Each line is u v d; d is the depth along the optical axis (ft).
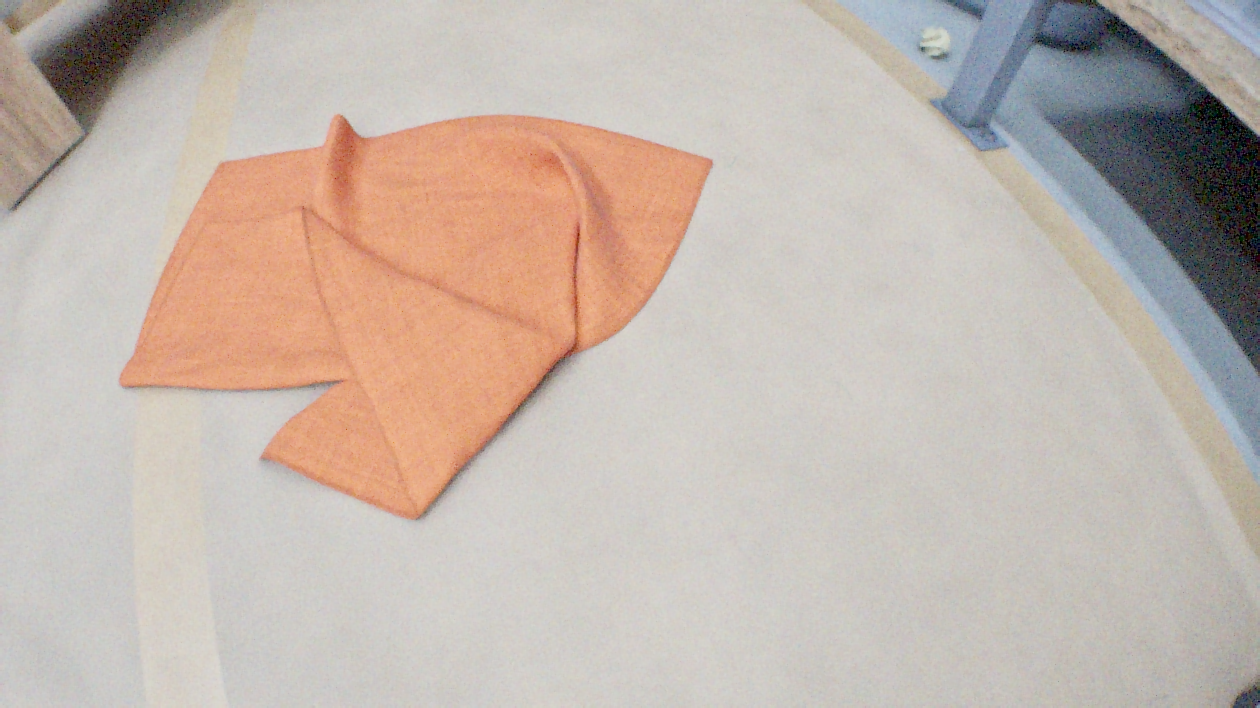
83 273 1.201
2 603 0.767
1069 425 1.020
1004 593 0.856
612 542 0.912
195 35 1.893
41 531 0.853
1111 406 1.044
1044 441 1.002
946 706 0.768
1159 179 1.521
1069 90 1.765
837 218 1.280
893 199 1.326
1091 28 1.832
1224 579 0.830
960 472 0.972
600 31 1.700
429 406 0.973
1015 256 1.253
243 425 0.995
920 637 0.827
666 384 1.054
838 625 0.843
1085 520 0.916
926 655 0.812
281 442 0.931
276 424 0.998
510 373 0.982
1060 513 0.926
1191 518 0.905
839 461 0.983
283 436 0.939
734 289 1.165
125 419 0.991
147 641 0.776
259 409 1.013
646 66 1.586
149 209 1.314
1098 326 1.156
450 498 0.941
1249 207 1.526
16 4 1.145
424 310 1.051
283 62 1.675
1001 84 1.348
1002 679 0.782
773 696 0.791
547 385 1.050
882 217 1.290
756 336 1.109
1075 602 0.838
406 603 0.852
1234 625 0.778
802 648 0.827
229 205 1.295
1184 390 1.067
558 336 1.067
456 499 0.941
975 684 0.782
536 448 0.989
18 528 0.849
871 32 1.802
